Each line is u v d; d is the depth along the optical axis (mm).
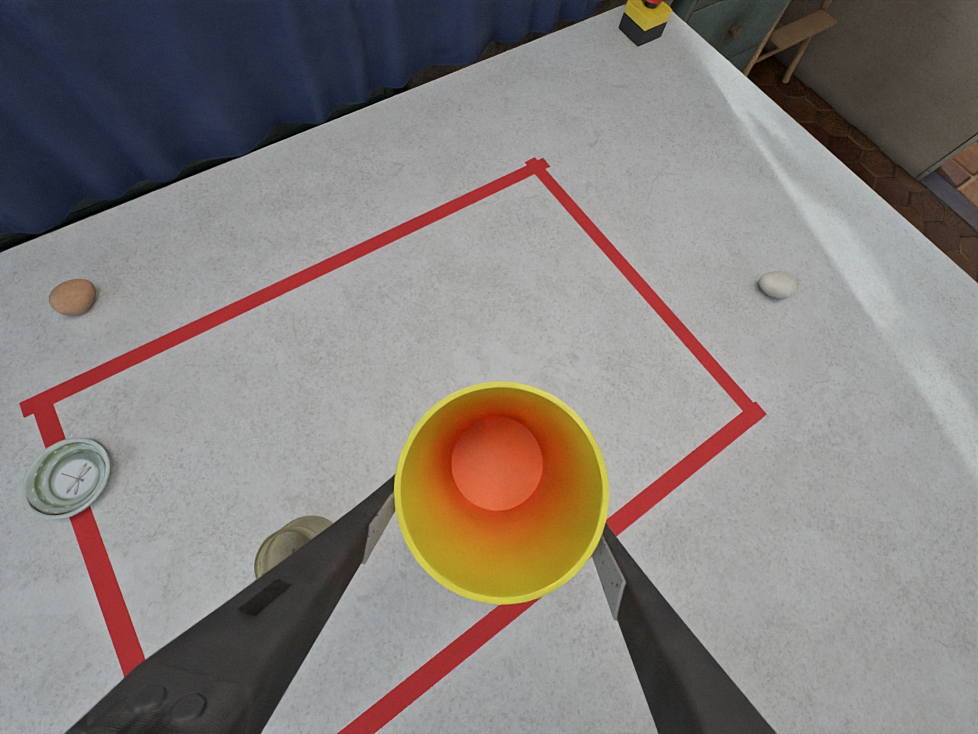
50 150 582
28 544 505
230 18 587
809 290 716
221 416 572
